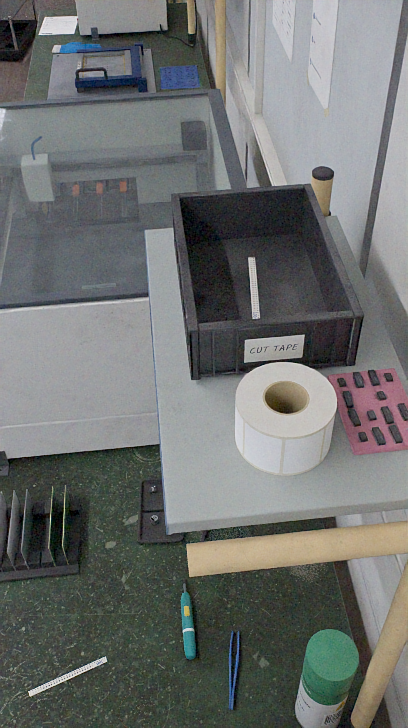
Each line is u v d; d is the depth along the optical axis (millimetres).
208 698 1016
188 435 662
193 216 843
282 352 699
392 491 613
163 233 900
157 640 1079
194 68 2614
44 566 1158
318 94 1133
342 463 635
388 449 640
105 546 1196
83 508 1251
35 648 1073
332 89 1054
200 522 597
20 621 1104
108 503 1258
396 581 854
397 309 852
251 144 1706
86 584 1147
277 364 650
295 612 1106
